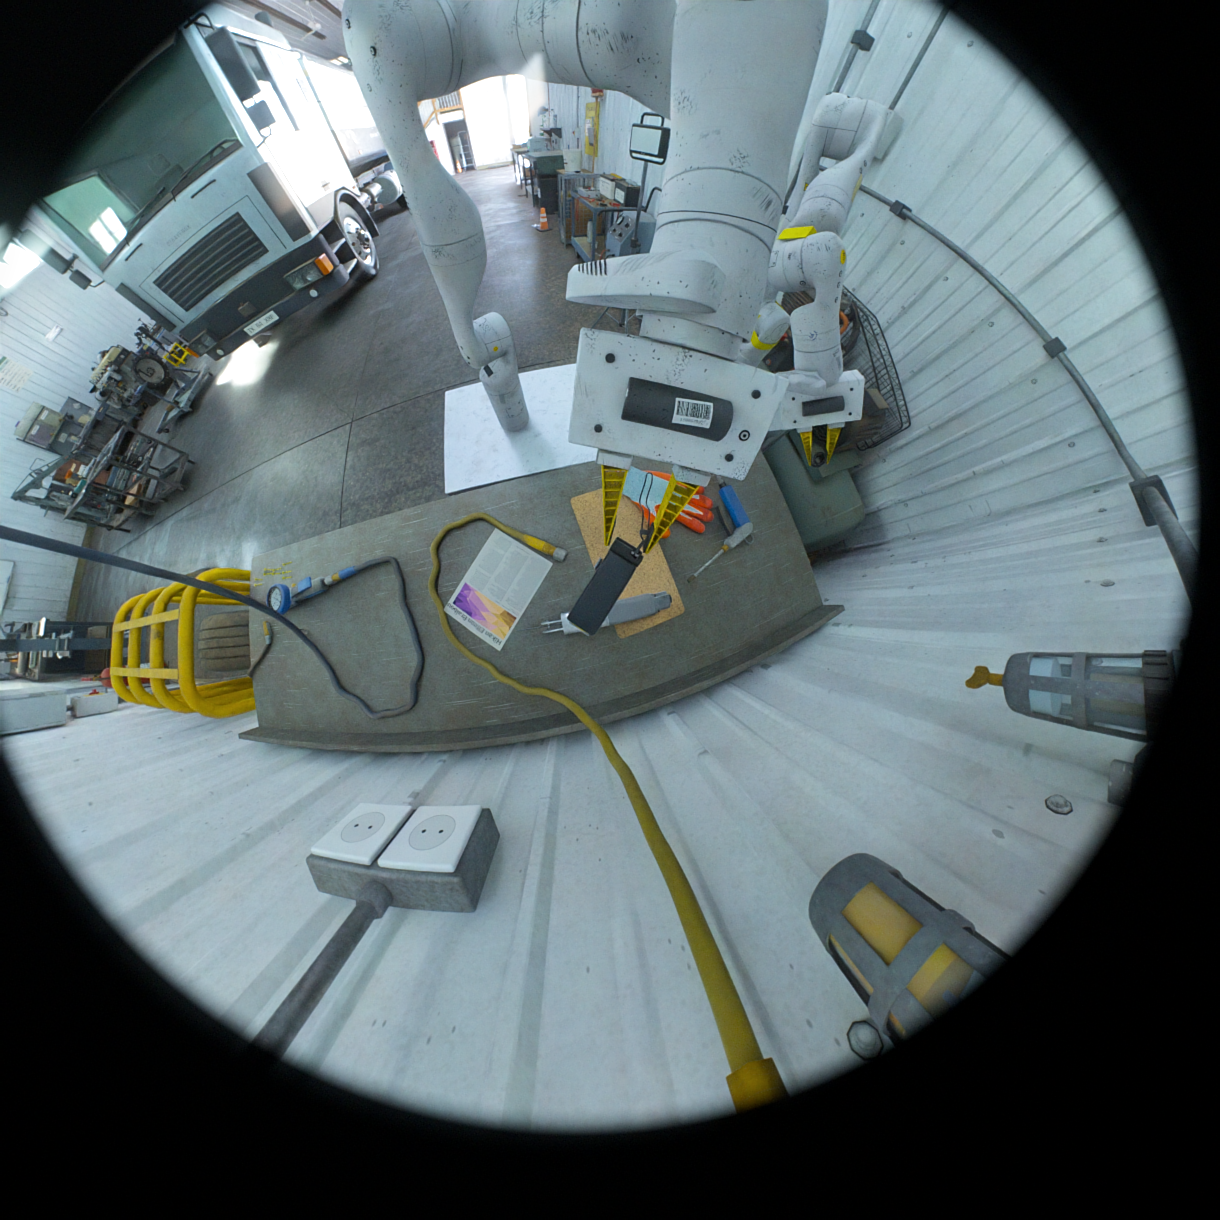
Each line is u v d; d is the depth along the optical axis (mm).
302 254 1374
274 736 318
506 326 435
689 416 142
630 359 140
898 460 718
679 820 178
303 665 421
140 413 2240
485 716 416
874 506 865
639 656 456
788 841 108
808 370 291
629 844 164
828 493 805
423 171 144
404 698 419
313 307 2475
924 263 366
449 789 287
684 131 59
